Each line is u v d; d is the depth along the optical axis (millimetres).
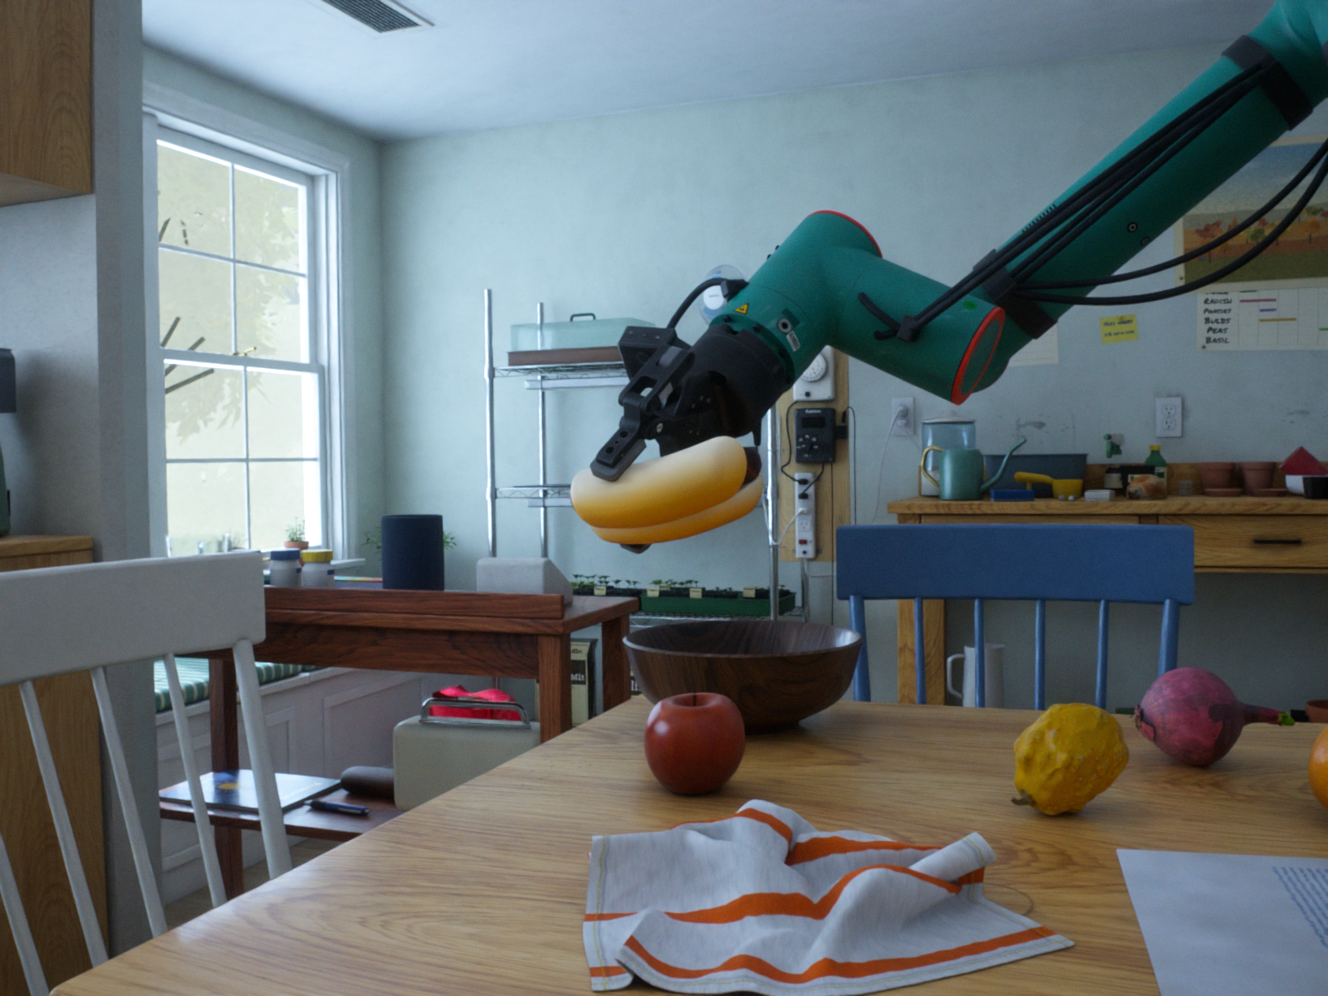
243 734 2911
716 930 591
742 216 3846
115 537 1859
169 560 1089
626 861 632
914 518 3147
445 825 774
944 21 3176
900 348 901
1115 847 706
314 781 2114
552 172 4072
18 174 1692
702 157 3886
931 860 600
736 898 599
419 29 3162
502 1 2998
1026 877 660
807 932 580
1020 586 1419
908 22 3183
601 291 4023
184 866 2722
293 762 3089
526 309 4121
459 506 4235
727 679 966
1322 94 884
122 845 1864
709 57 3454
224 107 3535
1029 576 1415
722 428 902
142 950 573
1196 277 3385
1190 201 924
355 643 1841
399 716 3565
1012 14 3124
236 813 1947
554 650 1713
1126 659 3485
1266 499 2971
